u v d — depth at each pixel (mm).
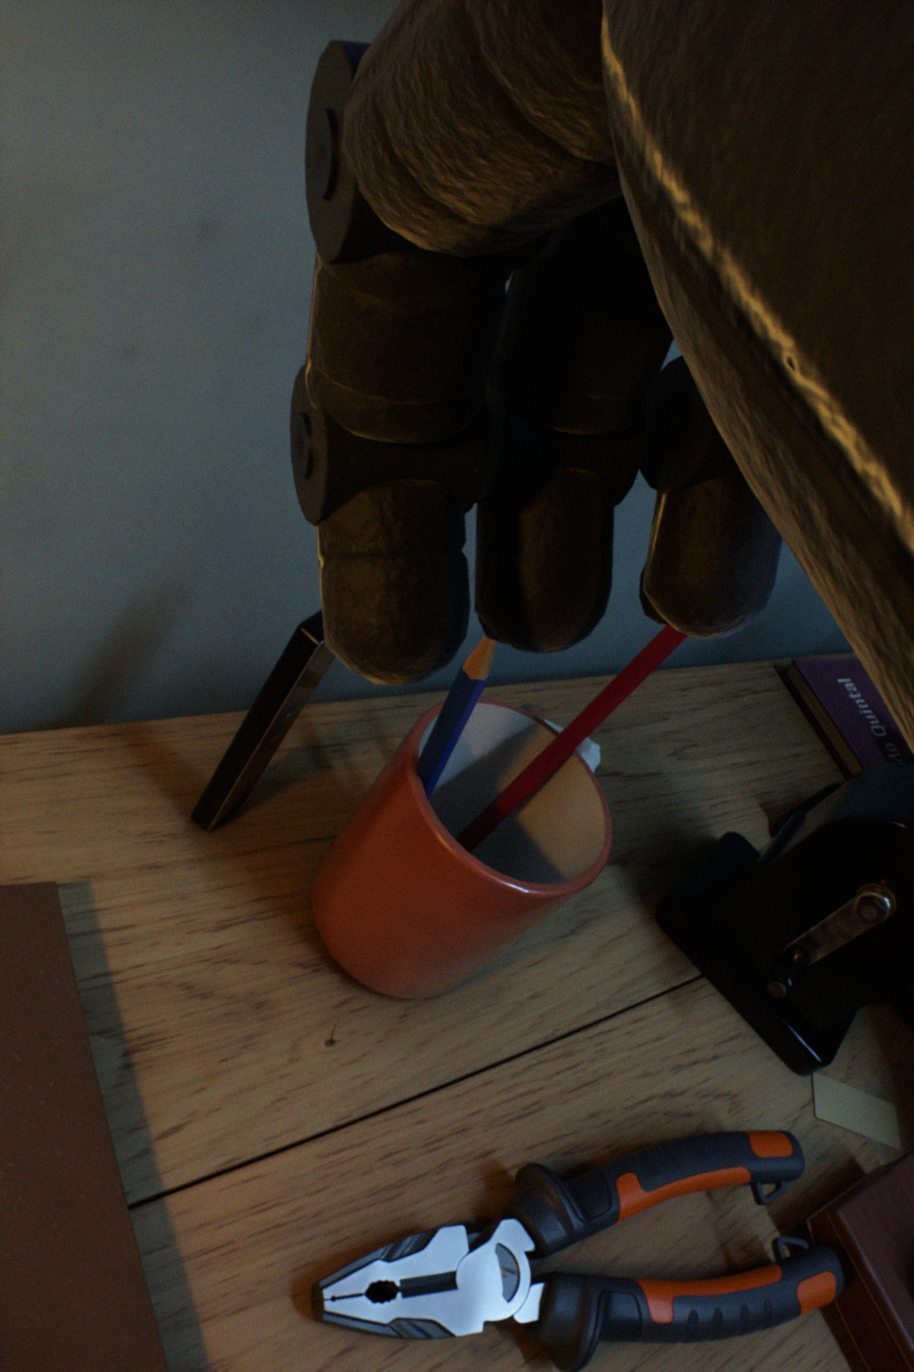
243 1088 301
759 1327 311
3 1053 256
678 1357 313
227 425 289
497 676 512
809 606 635
